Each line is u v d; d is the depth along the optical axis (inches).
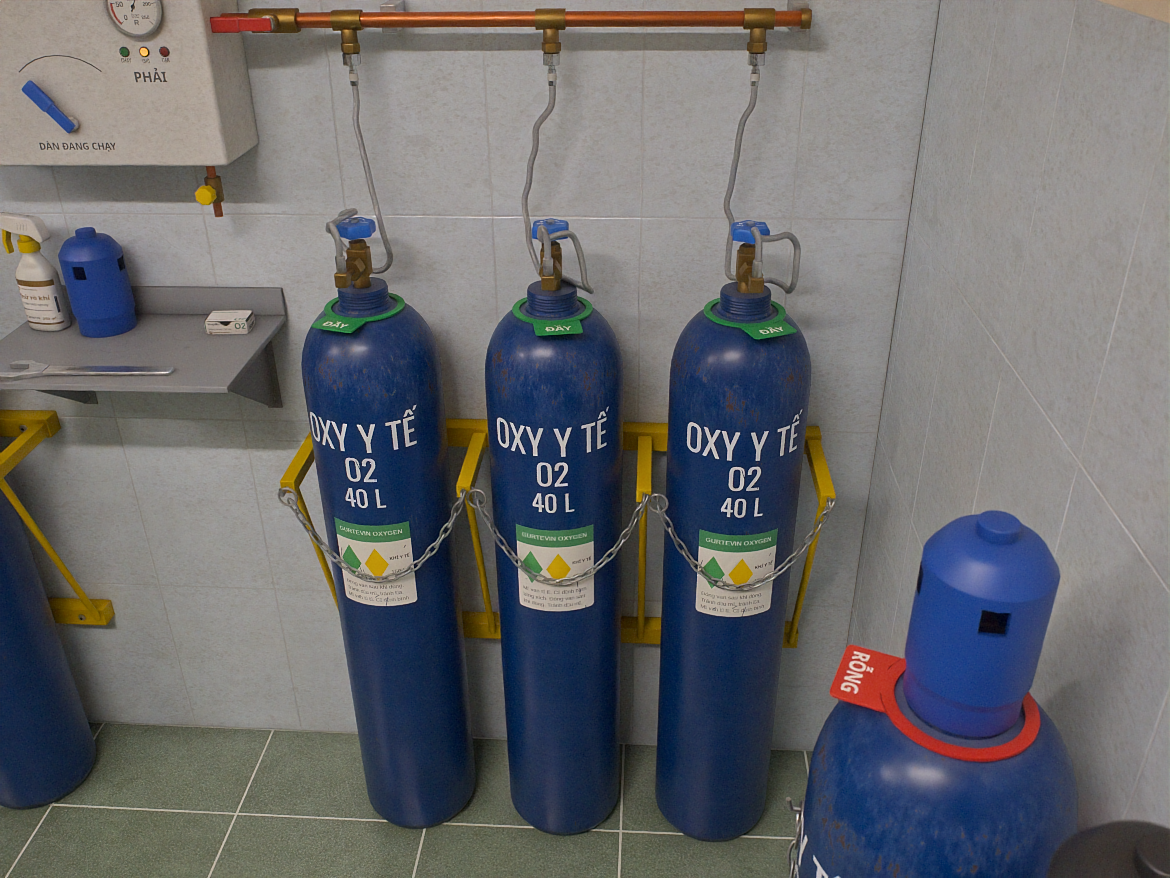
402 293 71.93
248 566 84.40
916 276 65.03
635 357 73.19
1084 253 40.02
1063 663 41.18
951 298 57.46
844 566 80.73
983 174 52.34
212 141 61.58
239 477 80.22
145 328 71.05
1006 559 30.03
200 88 60.11
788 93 63.87
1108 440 37.62
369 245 70.37
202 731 93.03
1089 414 39.29
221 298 72.39
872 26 61.70
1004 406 48.64
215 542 83.42
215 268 71.88
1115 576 36.82
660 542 80.71
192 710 92.73
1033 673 31.97
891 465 70.54
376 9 62.98
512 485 67.23
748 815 80.89
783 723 89.05
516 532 68.89
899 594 67.58
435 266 70.81
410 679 75.19
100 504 82.31
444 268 70.84
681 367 64.33
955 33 57.61
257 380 72.96
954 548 30.77
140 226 70.72
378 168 67.75
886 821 32.88
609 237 69.05
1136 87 35.95
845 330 71.21
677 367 64.80
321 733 92.70
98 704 93.13
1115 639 36.71
